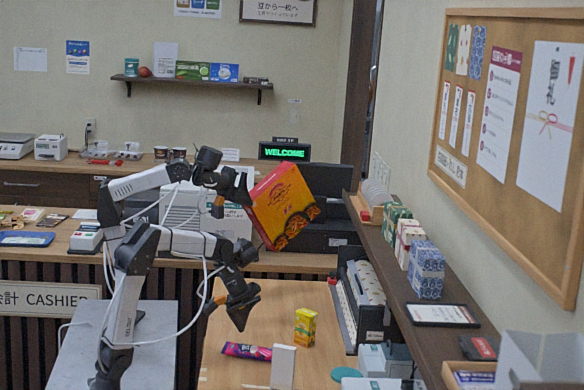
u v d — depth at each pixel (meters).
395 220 1.935
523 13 1.366
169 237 1.778
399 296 1.613
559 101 1.202
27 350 2.662
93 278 2.606
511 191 1.405
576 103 1.137
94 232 2.637
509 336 0.976
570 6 1.205
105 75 4.520
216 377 1.885
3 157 4.162
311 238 2.752
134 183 2.089
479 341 1.371
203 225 2.600
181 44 4.499
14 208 3.076
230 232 2.611
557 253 1.180
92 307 2.329
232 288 1.934
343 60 4.305
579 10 1.126
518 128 1.385
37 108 4.547
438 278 1.596
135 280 1.736
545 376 1.010
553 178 1.210
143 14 4.441
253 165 4.482
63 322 2.625
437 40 2.090
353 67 3.992
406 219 1.877
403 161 2.470
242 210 2.594
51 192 4.127
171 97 4.576
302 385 1.875
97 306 2.340
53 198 4.136
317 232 2.747
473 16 1.712
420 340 1.397
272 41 4.524
